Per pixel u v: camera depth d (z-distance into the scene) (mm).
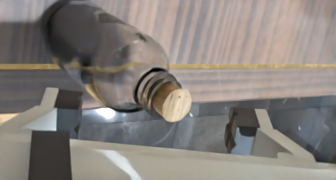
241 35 379
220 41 370
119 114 1324
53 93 209
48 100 204
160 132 1429
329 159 1979
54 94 209
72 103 205
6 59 285
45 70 301
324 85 461
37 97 305
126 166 161
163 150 171
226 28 368
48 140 165
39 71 299
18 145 162
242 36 380
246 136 209
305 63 434
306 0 404
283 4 392
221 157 172
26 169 153
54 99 205
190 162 167
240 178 163
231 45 377
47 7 287
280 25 399
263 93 418
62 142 164
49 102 203
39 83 302
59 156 156
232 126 214
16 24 280
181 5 338
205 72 373
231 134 220
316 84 454
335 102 1854
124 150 168
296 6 401
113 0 308
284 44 410
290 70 426
